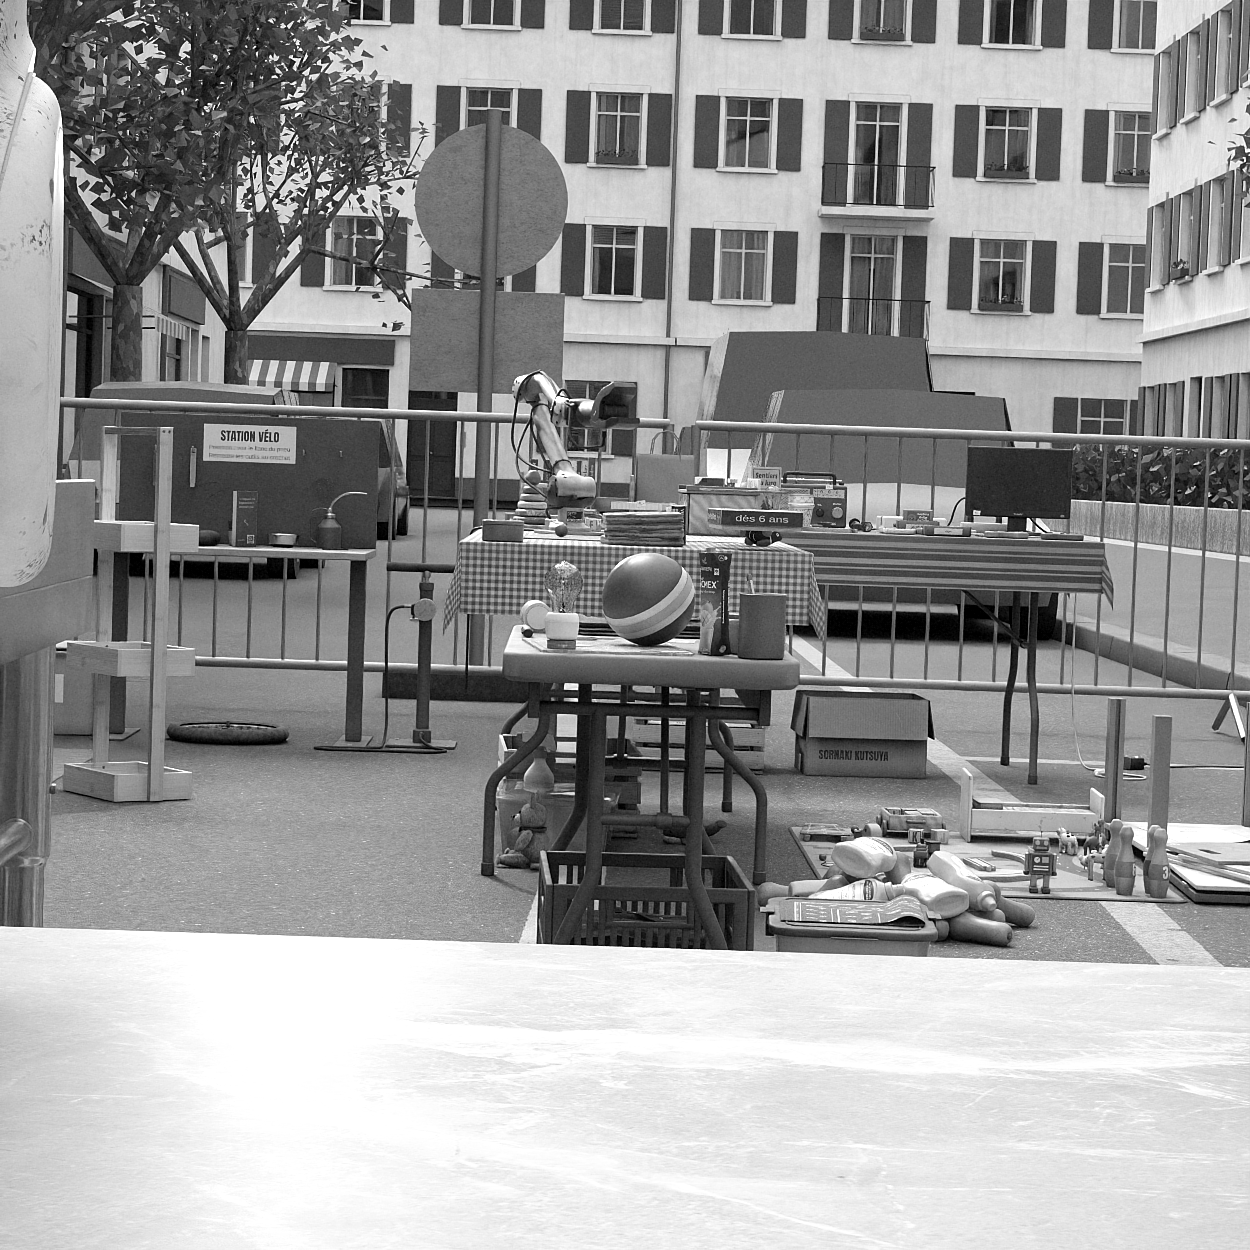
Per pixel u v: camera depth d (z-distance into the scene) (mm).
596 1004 925
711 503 8120
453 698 11922
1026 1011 939
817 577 9264
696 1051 855
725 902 5004
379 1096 779
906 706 9401
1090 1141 756
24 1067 800
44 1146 710
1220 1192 706
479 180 12106
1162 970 1028
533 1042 860
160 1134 727
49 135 903
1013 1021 921
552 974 977
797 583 6653
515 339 12139
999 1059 859
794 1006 933
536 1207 668
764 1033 886
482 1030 875
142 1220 645
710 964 1007
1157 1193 702
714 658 4770
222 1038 850
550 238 12122
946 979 994
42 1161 695
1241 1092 824
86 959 974
